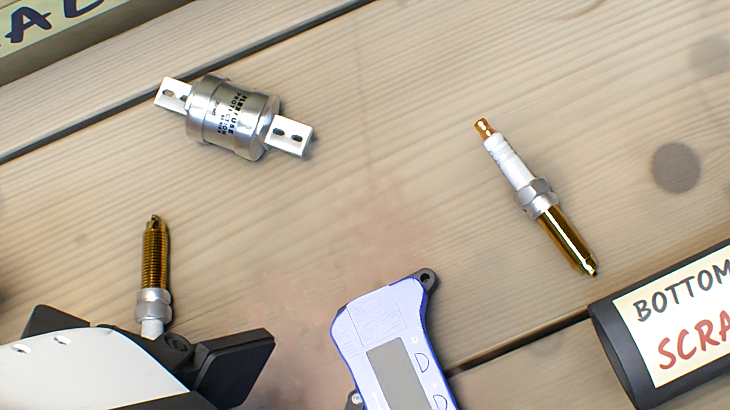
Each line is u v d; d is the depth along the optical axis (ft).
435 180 2.176
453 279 2.141
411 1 2.240
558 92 2.183
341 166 2.197
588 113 2.171
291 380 2.135
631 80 2.174
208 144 2.228
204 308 2.174
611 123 2.163
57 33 2.198
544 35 2.204
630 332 1.946
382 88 2.216
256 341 1.863
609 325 1.958
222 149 2.224
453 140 2.186
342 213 2.181
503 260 2.138
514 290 2.127
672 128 2.151
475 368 2.112
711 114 2.149
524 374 2.100
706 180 2.129
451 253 2.149
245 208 2.200
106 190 2.231
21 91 2.283
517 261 2.136
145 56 2.271
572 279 2.121
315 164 2.202
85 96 2.268
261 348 1.867
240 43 2.258
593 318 2.044
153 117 2.248
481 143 2.180
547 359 2.100
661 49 2.179
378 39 2.233
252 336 1.860
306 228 2.183
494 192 2.162
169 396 1.614
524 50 2.203
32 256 2.223
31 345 1.586
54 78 2.281
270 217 2.193
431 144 2.188
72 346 1.618
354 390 2.075
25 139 2.265
